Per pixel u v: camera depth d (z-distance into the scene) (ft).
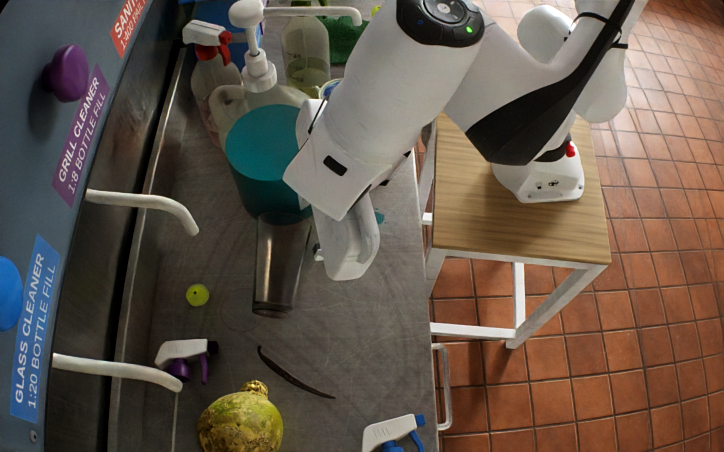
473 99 1.319
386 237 2.697
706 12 9.111
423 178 4.869
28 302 0.918
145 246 2.398
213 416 1.914
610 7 1.279
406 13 1.040
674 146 6.859
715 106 7.407
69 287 1.752
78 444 1.667
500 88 1.278
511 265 5.874
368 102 1.201
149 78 2.567
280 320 2.473
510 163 1.409
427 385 2.336
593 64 1.301
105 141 2.075
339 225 1.539
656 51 7.955
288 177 1.338
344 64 3.299
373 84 1.157
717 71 7.934
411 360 2.392
